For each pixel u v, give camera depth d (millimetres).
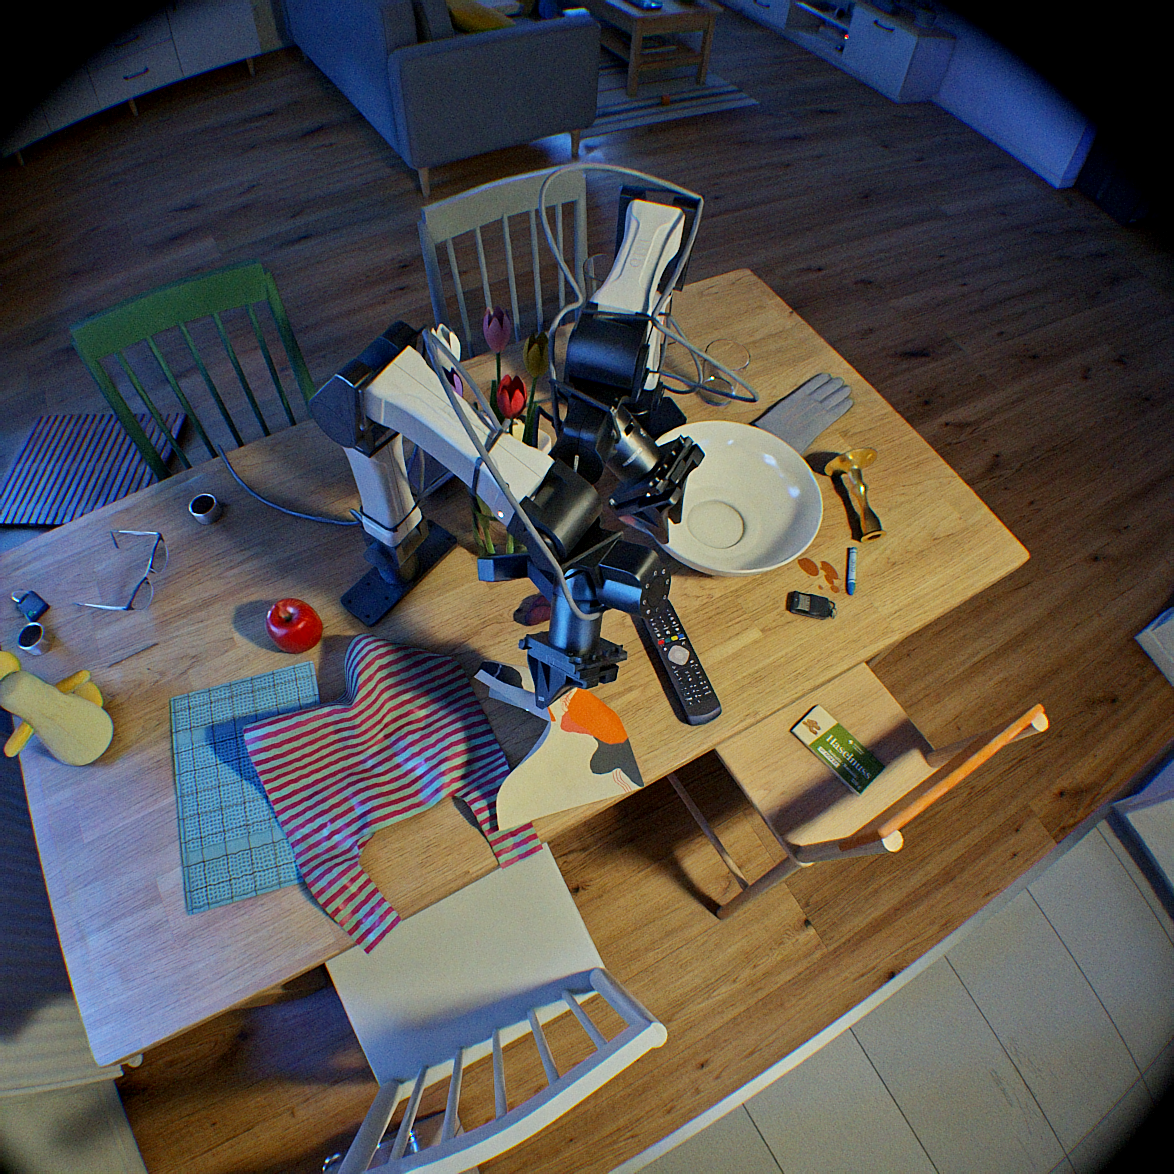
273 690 934
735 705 942
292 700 928
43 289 2466
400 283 2439
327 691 938
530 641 717
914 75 3162
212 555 1033
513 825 851
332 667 954
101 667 946
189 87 3302
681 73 3324
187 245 2565
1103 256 2770
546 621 994
